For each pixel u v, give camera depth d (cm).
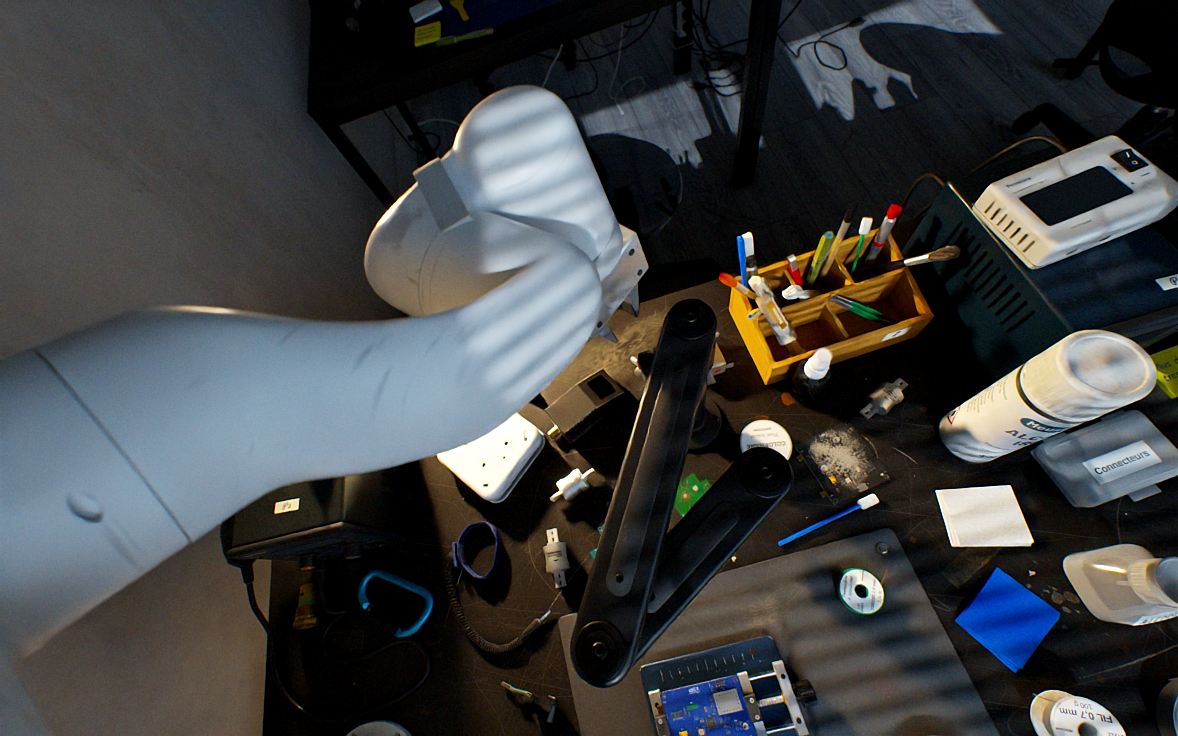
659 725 50.7
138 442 15.1
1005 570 52.5
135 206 74.2
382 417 18.7
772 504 36.8
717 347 66.5
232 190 96.6
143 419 15.2
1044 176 48.1
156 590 60.9
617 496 36.3
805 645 53.3
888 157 162.7
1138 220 45.5
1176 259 46.7
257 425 17.3
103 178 70.4
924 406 60.8
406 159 197.3
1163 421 55.0
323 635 64.0
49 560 13.7
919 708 49.2
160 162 81.3
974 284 56.0
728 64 196.0
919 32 182.1
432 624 62.3
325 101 114.8
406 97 117.0
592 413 66.0
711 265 148.4
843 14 194.0
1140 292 46.1
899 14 187.8
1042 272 48.8
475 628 61.1
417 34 117.0
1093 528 52.4
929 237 60.7
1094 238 45.8
